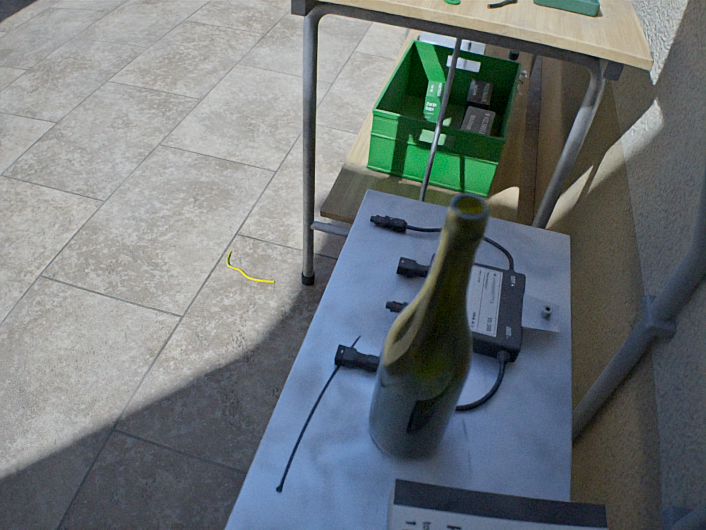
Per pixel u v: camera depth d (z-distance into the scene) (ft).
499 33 2.389
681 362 1.729
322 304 2.219
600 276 2.827
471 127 4.224
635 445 1.909
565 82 5.352
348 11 2.780
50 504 3.052
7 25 7.584
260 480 1.707
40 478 3.155
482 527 1.520
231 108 6.199
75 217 4.765
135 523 3.059
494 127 4.936
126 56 6.902
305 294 4.374
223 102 6.274
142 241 4.631
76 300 4.137
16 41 7.187
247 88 6.538
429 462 1.795
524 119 5.119
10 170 5.154
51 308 4.062
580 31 2.391
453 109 5.097
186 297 4.252
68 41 7.176
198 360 3.869
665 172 2.256
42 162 5.270
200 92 6.388
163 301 4.206
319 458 1.773
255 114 6.154
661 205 2.226
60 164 5.266
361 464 1.771
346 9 2.777
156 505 3.150
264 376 3.823
